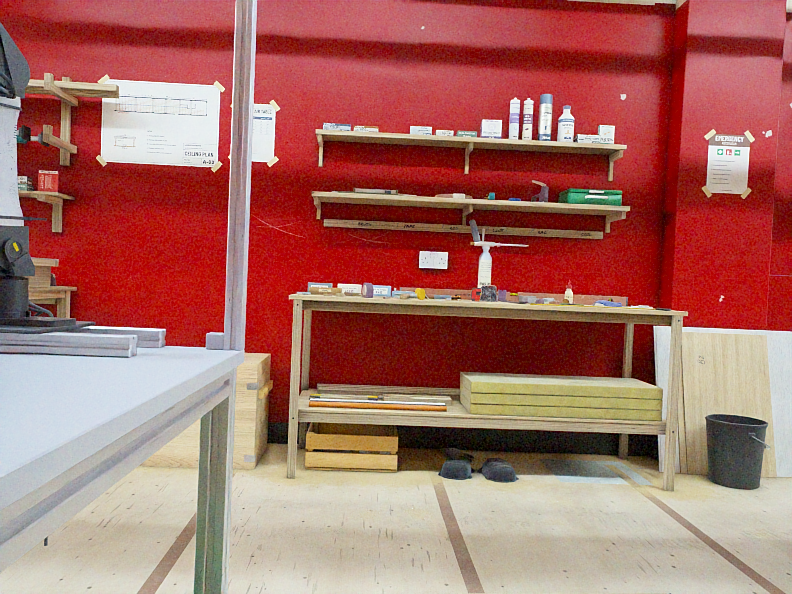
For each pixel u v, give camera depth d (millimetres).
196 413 895
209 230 3514
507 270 3578
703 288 3468
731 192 3458
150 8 3472
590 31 3560
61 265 3491
